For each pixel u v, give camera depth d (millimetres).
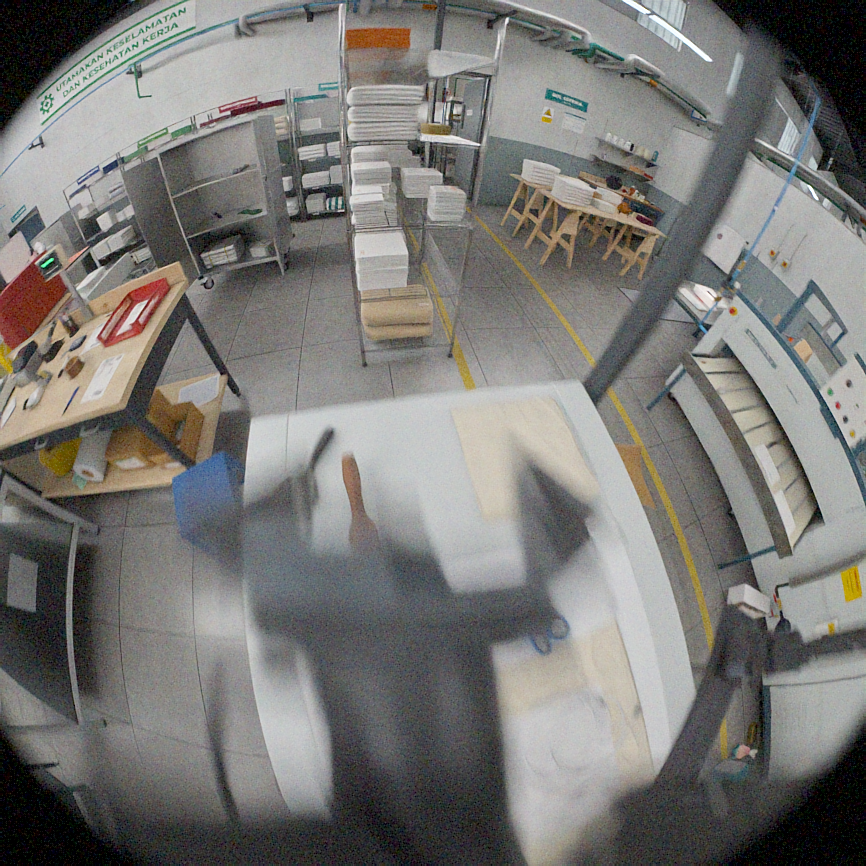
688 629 1093
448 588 64
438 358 1964
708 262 3182
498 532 500
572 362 2072
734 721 680
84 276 2253
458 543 485
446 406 633
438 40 933
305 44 1396
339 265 2591
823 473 729
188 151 1426
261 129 1333
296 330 2041
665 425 1843
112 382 668
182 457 1012
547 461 571
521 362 2013
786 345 909
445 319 2197
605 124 2714
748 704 717
